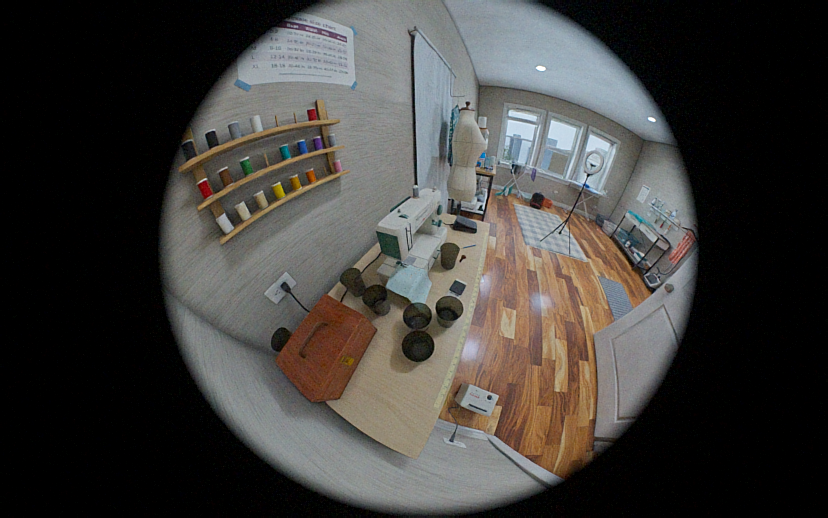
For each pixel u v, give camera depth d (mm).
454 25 543
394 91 528
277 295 343
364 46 251
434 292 569
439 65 692
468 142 821
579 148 2122
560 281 1405
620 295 1064
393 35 293
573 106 1594
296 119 230
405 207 505
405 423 231
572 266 1575
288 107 206
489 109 2596
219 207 142
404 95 602
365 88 390
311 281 484
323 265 531
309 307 486
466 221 880
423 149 1006
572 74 736
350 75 302
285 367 208
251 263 255
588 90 861
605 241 2059
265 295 301
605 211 2538
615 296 1077
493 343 994
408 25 292
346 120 403
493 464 177
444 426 515
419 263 576
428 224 688
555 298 1243
